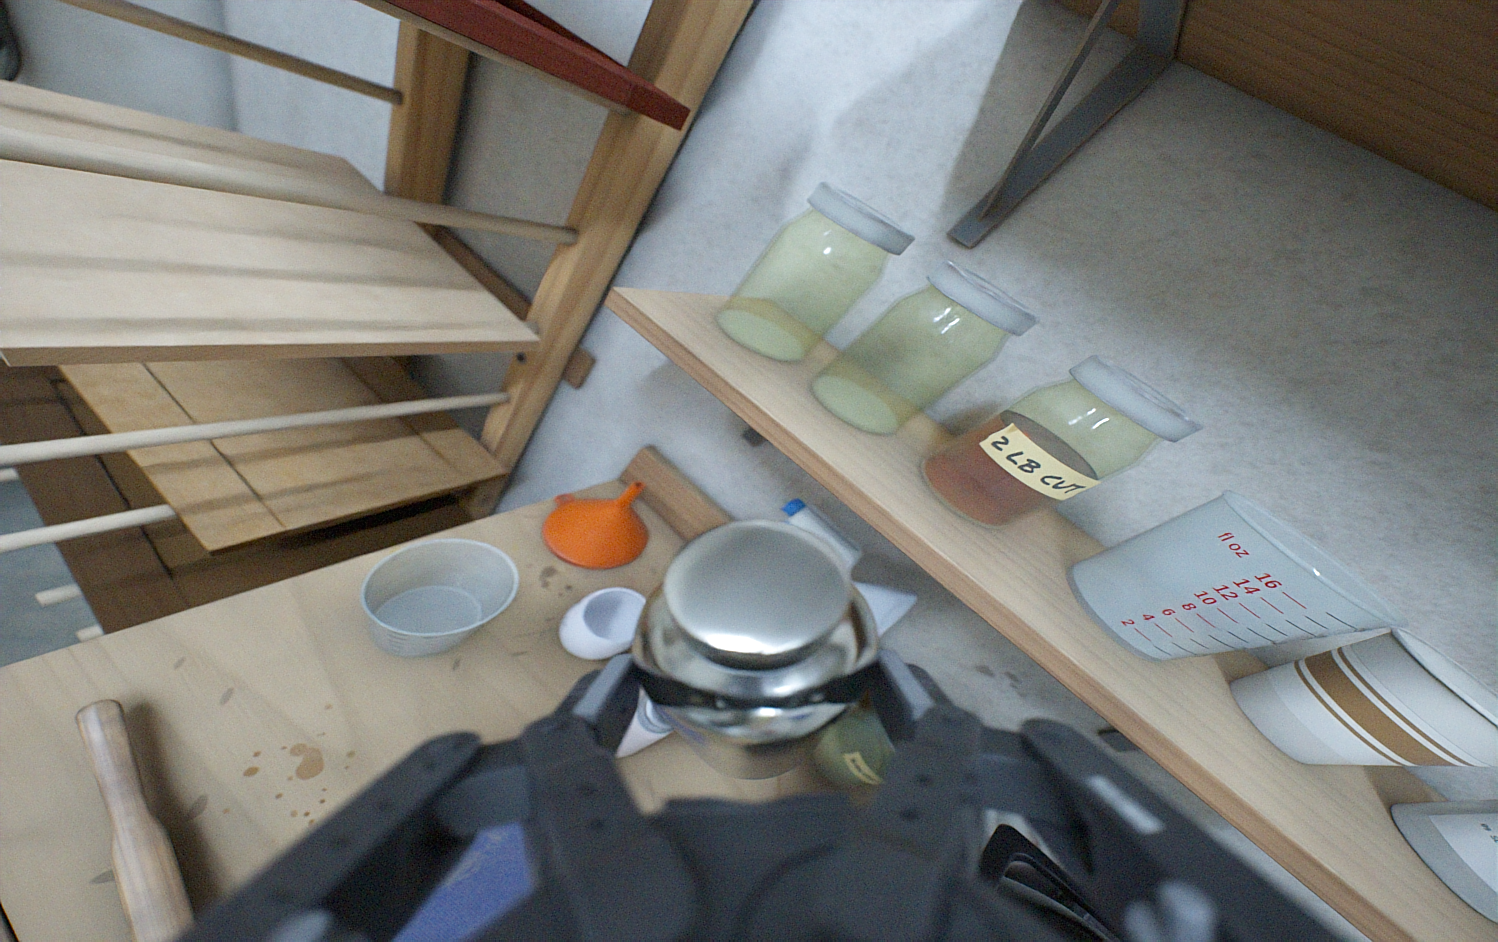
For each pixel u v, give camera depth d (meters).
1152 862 0.070
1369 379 0.284
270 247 0.433
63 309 0.304
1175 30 0.247
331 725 0.351
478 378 0.812
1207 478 0.340
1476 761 0.226
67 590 0.513
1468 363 0.263
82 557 0.525
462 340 0.461
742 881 0.066
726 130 0.435
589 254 0.503
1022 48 0.312
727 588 0.112
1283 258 0.285
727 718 0.118
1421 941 0.207
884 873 0.060
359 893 0.069
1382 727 0.241
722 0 0.360
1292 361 0.298
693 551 0.120
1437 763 0.236
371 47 0.656
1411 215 0.255
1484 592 0.289
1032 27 0.306
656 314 0.319
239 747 0.322
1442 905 0.233
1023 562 0.298
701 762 0.449
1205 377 0.322
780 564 0.118
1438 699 0.229
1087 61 0.299
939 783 0.079
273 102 0.849
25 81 0.778
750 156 0.432
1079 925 0.239
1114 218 0.318
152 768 0.299
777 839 0.073
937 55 0.337
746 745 0.123
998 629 0.259
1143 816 0.077
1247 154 0.278
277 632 0.376
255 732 0.331
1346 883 0.213
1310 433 0.305
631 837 0.068
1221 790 0.227
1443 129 0.210
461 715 0.391
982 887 0.065
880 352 0.432
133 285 0.340
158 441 0.418
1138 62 0.284
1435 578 0.298
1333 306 0.281
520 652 0.447
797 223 0.431
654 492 0.640
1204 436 0.333
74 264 0.331
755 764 0.164
